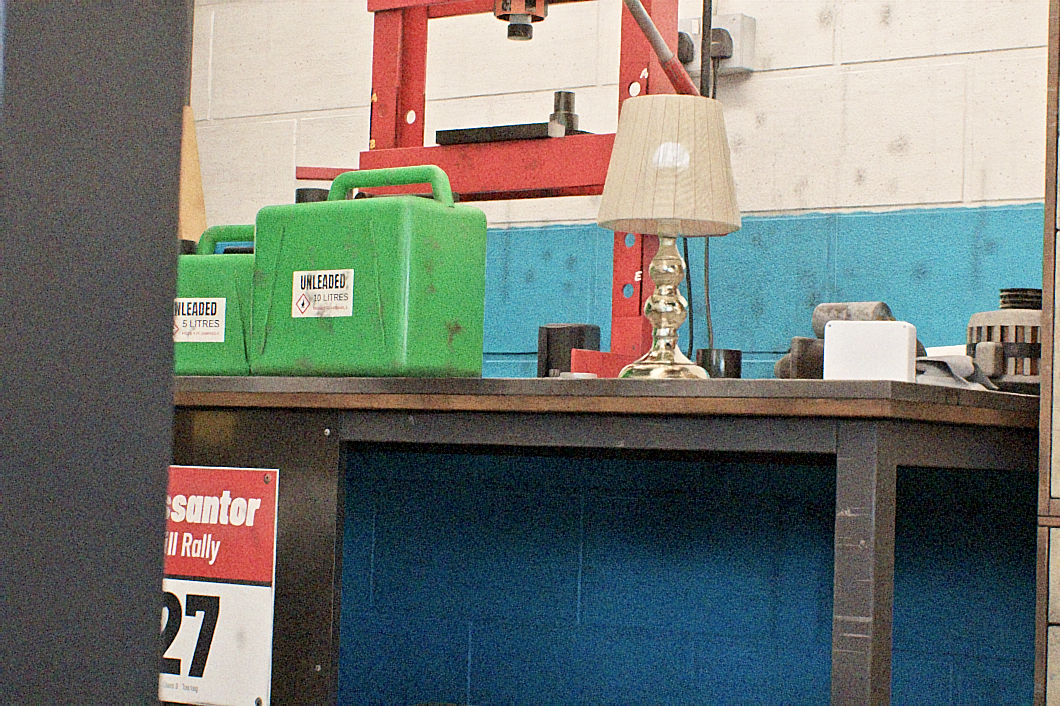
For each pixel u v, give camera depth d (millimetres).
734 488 3545
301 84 4144
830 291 3469
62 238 834
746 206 3563
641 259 3057
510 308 3827
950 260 3349
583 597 3707
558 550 3738
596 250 3734
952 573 3317
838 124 3475
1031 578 3243
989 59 3335
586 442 2625
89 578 845
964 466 2591
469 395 2693
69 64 837
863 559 2403
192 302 3098
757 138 3559
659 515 3625
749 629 3514
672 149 2684
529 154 3162
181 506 2997
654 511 3631
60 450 833
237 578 2929
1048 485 2571
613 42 3735
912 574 3355
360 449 3874
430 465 3910
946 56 3377
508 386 2658
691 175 2680
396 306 2821
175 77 882
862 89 3454
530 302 3803
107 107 853
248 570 2919
